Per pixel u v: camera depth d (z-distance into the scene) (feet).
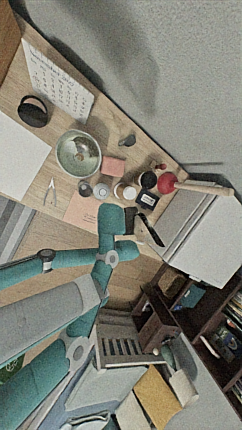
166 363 5.108
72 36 1.041
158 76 0.958
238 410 3.023
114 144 1.574
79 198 1.646
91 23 0.879
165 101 1.121
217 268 1.905
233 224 1.690
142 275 6.187
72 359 0.213
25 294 4.715
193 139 1.356
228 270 2.014
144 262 5.959
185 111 1.103
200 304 5.159
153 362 4.775
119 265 5.581
